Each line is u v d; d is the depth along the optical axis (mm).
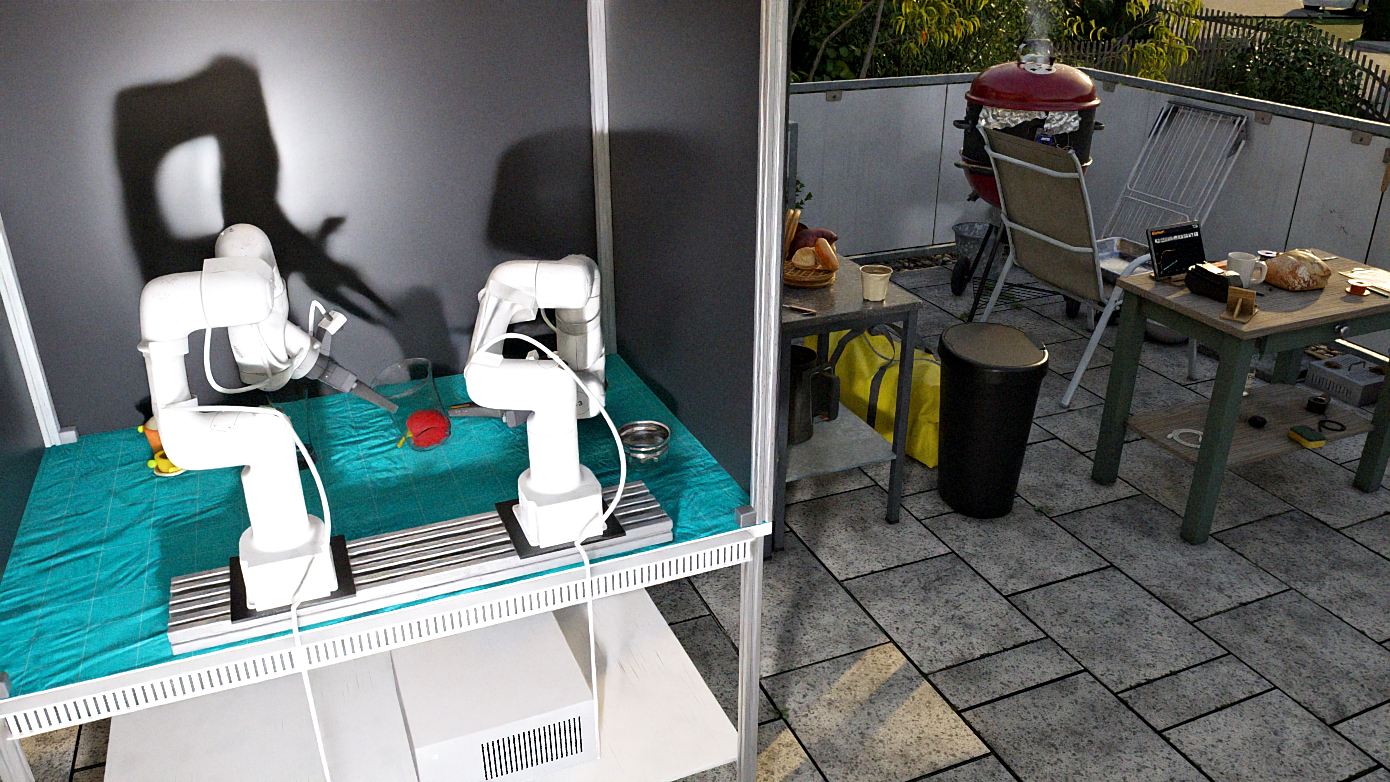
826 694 2527
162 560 1675
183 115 1938
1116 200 5538
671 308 2072
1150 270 4213
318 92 2018
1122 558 3053
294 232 2103
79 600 1573
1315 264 3081
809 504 3351
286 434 1446
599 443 2050
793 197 4261
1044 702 2491
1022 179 4025
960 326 3302
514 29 2120
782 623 2784
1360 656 2624
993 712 2462
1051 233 4029
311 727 2107
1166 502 3347
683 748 2055
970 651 2671
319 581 1496
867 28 10420
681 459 1988
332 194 2104
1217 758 2310
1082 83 4306
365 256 2179
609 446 2039
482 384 1579
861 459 3110
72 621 1525
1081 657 2643
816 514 3295
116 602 1569
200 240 2036
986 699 2504
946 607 2844
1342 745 2337
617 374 2361
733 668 2618
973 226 5509
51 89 1835
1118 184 5506
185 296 1365
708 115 1747
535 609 1619
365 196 2131
